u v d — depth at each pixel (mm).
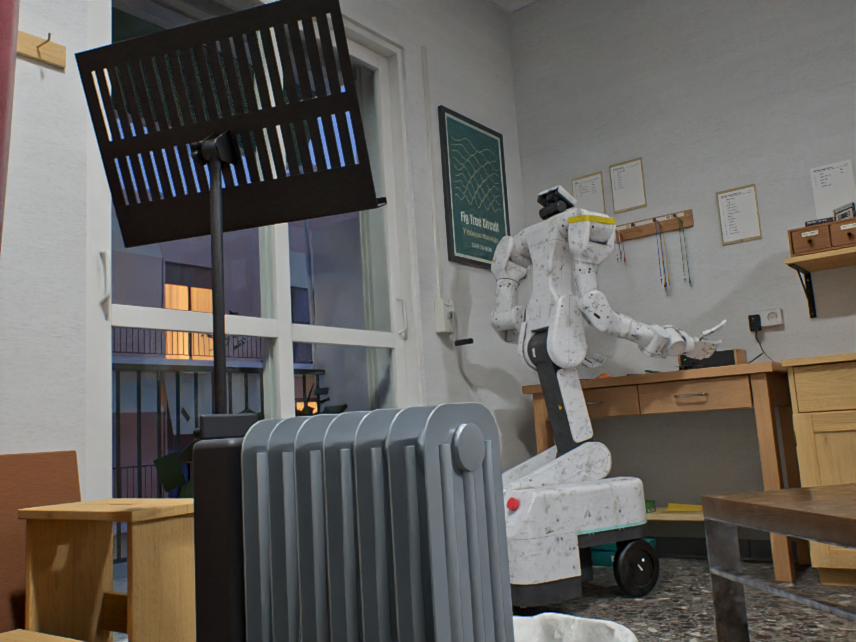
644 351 2770
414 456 771
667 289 3392
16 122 1905
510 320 2978
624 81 3598
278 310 2534
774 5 3202
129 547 1384
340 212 1226
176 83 1244
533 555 2324
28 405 1832
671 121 3441
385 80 3245
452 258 3282
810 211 3054
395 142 3215
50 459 1798
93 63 1274
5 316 1819
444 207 3326
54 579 1608
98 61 1271
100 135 1306
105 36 2168
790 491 1332
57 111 1994
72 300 1954
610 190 3599
